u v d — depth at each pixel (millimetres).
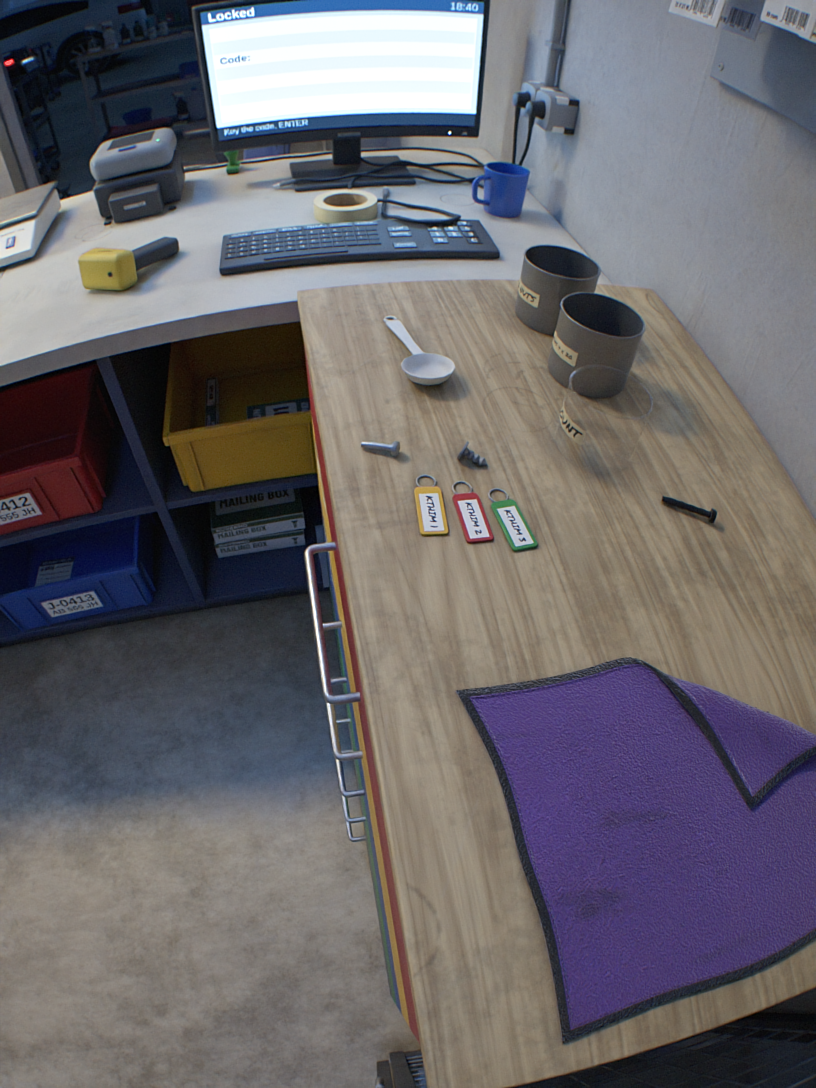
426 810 431
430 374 603
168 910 1327
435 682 468
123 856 1373
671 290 667
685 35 385
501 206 867
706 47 371
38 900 1331
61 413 1201
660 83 479
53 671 1560
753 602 495
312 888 1345
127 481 1196
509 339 635
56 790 1434
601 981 380
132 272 785
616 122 608
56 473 1038
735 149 432
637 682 462
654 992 375
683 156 518
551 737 447
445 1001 382
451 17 654
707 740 444
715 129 442
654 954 385
